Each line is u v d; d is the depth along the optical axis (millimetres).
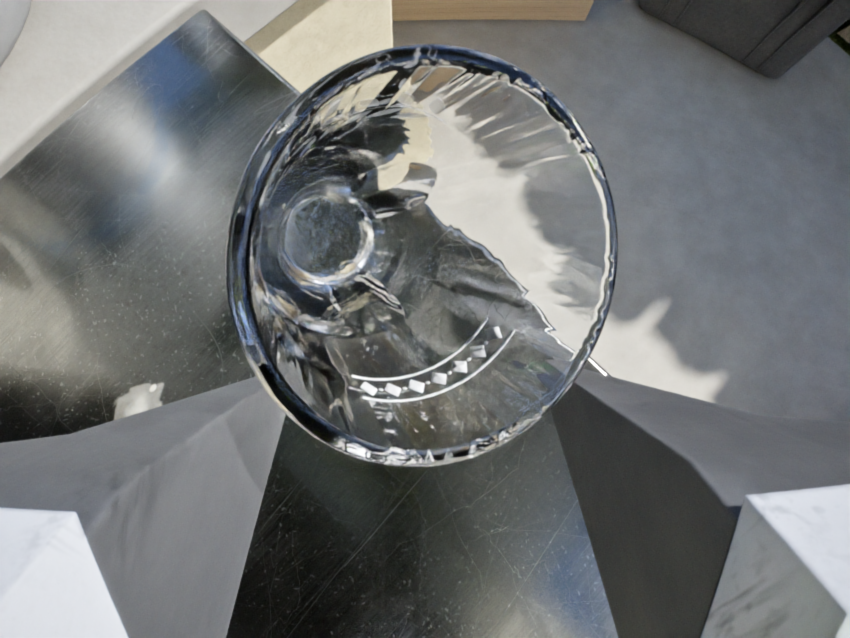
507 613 285
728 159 1224
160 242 325
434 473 301
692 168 1214
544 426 309
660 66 1275
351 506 295
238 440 70
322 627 280
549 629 284
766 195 1208
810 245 1184
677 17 1261
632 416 59
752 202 1202
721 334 1126
